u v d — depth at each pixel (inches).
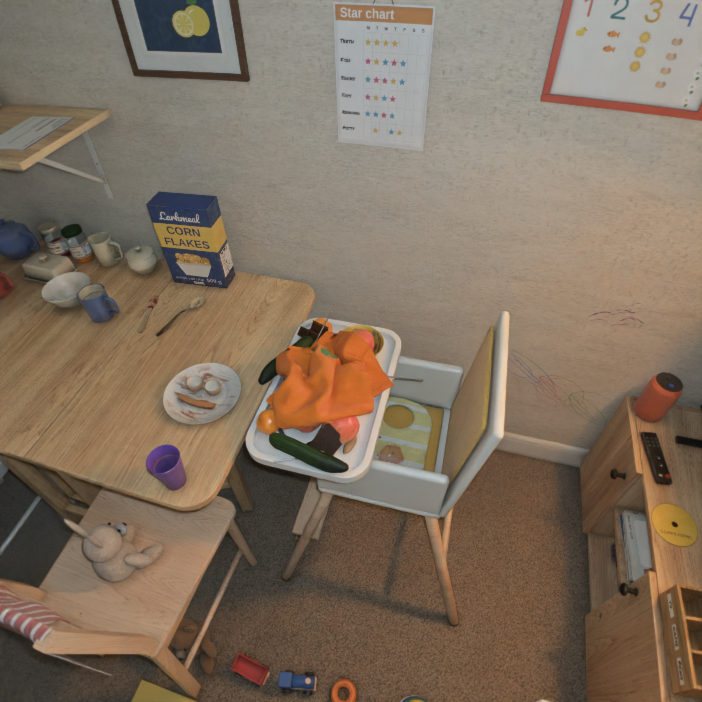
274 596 60.90
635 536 53.48
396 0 36.41
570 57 35.69
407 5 36.31
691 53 33.13
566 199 44.25
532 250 49.16
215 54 43.04
